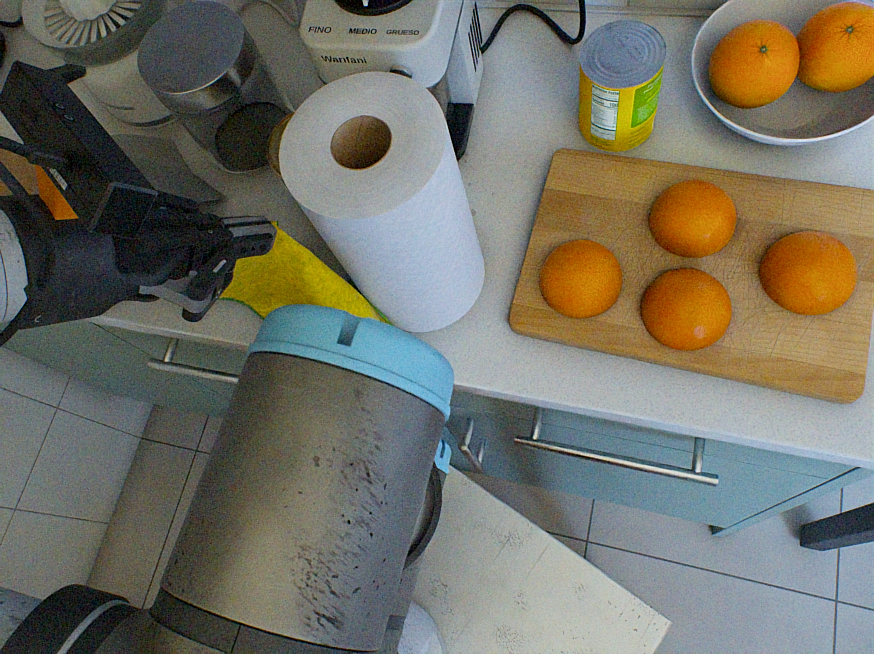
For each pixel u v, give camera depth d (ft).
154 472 5.525
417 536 1.354
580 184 2.327
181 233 1.508
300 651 0.677
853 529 3.627
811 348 2.011
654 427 2.153
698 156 2.348
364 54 2.002
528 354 2.220
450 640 1.930
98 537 5.351
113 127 2.874
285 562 0.688
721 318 2.014
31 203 1.138
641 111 2.227
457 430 3.290
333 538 0.705
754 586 4.495
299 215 2.561
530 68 2.596
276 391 0.749
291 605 0.680
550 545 1.967
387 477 0.744
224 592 0.682
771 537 4.573
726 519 3.865
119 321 2.550
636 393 2.116
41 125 1.248
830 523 3.981
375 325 0.769
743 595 4.489
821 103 2.304
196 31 2.306
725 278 2.127
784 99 2.333
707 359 2.054
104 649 0.713
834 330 2.017
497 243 2.374
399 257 1.814
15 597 0.786
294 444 0.722
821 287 1.973
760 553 4.553
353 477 0.723
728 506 3.465
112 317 2.556
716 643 4.426
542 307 2.203
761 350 2.034
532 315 2.200
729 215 2.113
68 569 5.099
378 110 1.716
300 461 0.716
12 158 2.894
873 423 1.969
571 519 4.833
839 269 1.968
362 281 2.005
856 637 4.306
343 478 0.719
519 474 4.149
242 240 1.628
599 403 2.126
